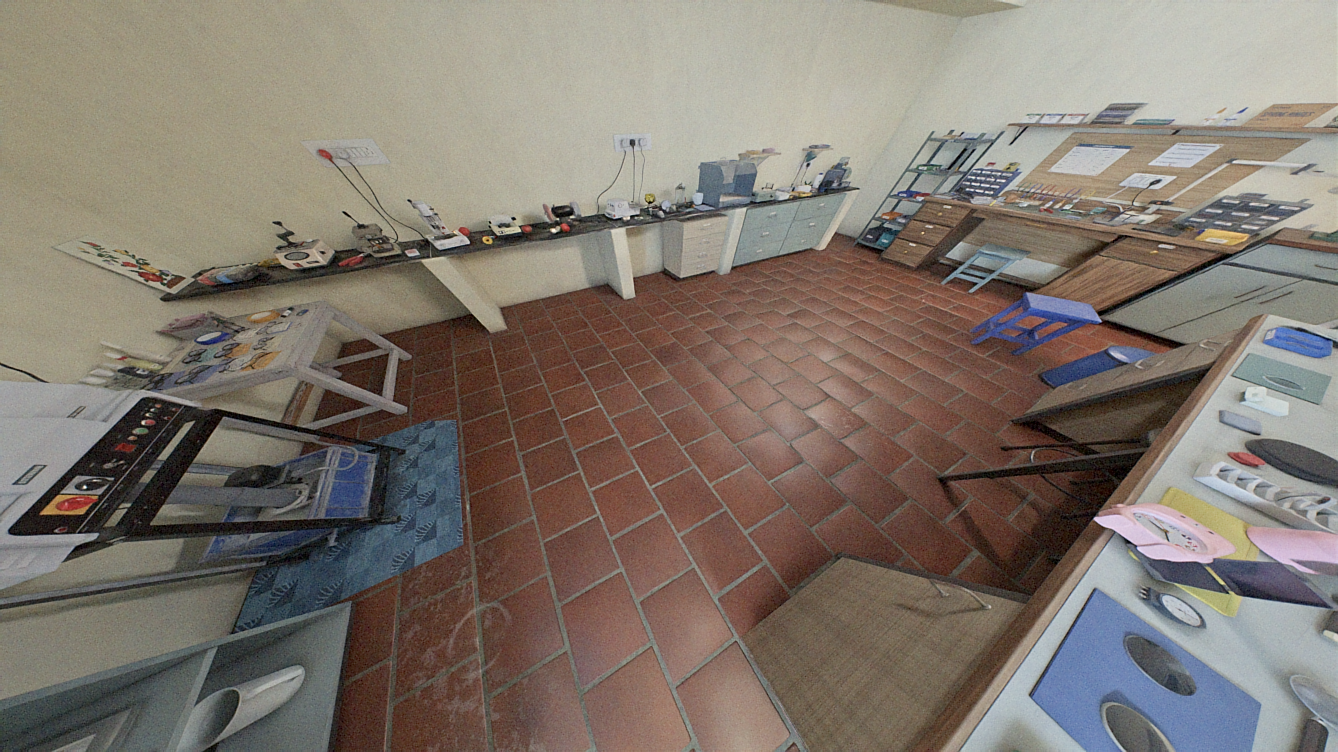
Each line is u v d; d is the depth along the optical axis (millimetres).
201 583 929
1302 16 1383
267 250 1510
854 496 1229
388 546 1104
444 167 1554
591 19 1357
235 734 728
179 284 1300
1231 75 1561
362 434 1495
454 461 1371
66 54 922
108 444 616
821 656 623
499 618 945
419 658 878
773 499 1223
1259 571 431
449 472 1329
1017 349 1892
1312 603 391
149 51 974
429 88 1309
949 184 2696
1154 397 1100
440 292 2111
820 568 1039
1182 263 1688
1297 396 754
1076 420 1317
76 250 1073
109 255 1148
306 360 1188
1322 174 1429
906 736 401
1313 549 457
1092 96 1913
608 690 825
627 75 1581
